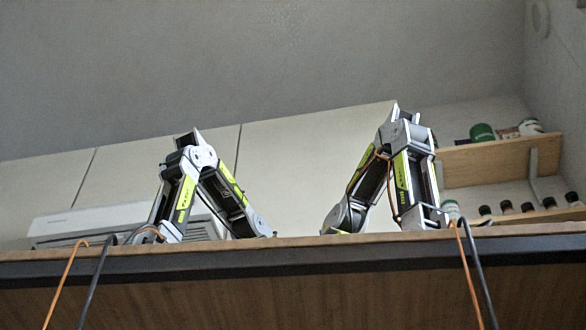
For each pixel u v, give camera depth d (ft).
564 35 6.009
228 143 6.874
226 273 2.254
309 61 7.841
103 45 7.743
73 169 7.158
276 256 2.241
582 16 5.452
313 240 2.277
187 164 3.659
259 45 7.691
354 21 7.424
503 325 2.612
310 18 7.409
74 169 7.154
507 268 2.334
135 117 8.556
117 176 6.853
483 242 2.187
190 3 7.304
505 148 6.539
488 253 2.145
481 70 7.878
